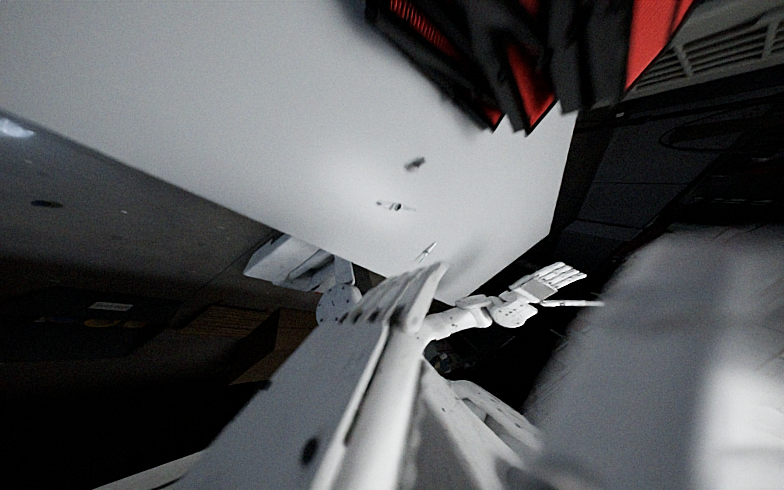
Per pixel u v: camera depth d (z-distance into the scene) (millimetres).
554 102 242
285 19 161
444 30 174
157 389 1280
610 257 3237
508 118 251
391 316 81
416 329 72
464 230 527
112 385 1095
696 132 921
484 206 498
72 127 146
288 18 162
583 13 132
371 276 1621
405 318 73
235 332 1136
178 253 830
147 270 815
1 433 845
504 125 353
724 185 6425
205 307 1060
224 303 1101
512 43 167
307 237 306
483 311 482
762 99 769
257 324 1211
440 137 305
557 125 427
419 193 360
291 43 171
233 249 931
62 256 667
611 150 2110
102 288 780
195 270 909
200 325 1004
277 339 1072
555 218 2964
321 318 417
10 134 484
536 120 251
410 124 269
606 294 7748
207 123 178
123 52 137
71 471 1060
